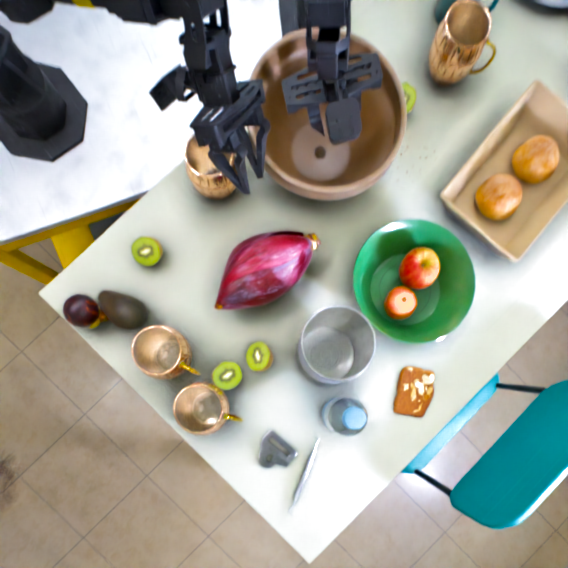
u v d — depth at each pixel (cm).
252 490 79.9
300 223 81.1
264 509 80.0
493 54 77.3
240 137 60.5
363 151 78.7
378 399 81.8
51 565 148.9
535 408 91.3
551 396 90.2
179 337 70.6
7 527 148.0
